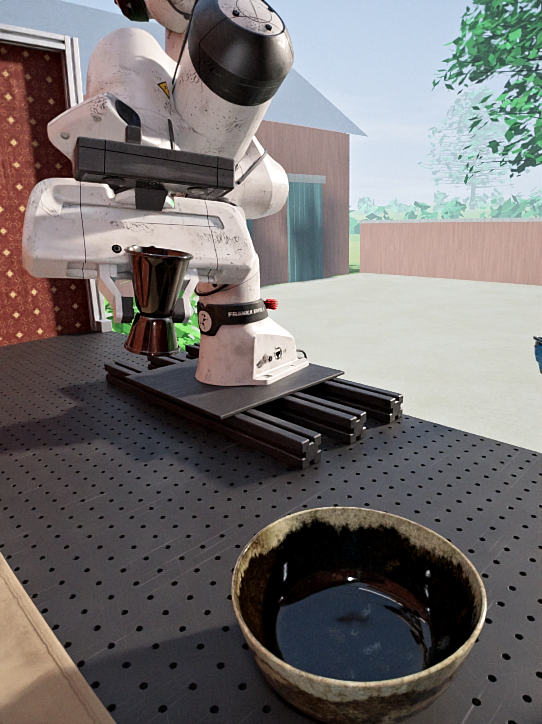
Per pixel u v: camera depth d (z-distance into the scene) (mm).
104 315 1568
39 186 385
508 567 445
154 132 424
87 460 691
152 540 506
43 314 1469
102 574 455
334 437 730
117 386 1007
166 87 470
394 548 403
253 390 818
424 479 609
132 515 551
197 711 319
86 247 389
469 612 323
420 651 346
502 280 9232
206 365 858
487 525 510
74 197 399
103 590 434
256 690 334
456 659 267
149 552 486
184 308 416
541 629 373
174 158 377
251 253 455
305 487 601
